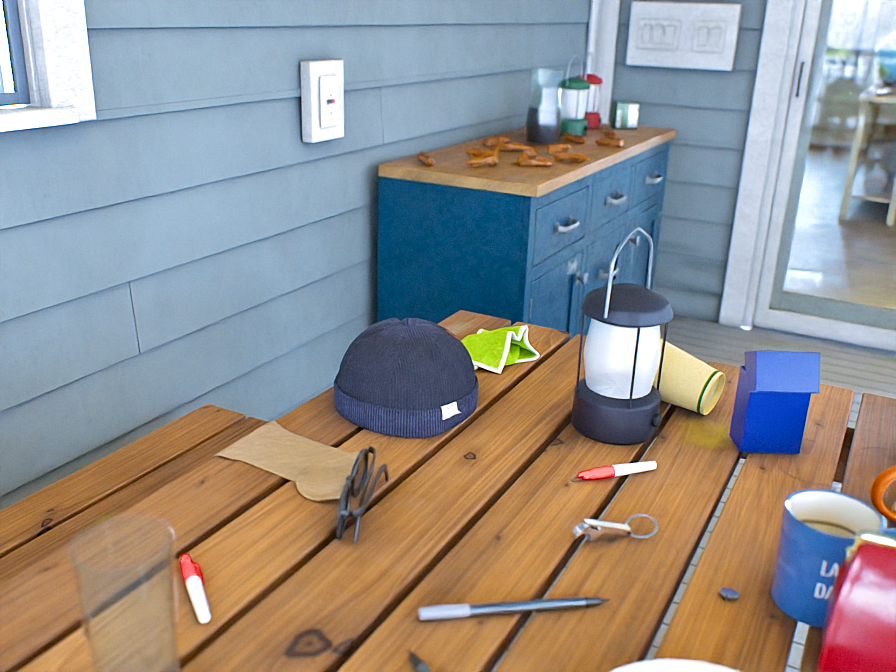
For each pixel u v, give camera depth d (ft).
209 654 2.338
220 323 6.389
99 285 5.304
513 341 4.402
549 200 7.356
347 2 6.942
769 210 11.562
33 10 4.529
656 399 3.535
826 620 2.370
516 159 8.074
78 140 5.001
